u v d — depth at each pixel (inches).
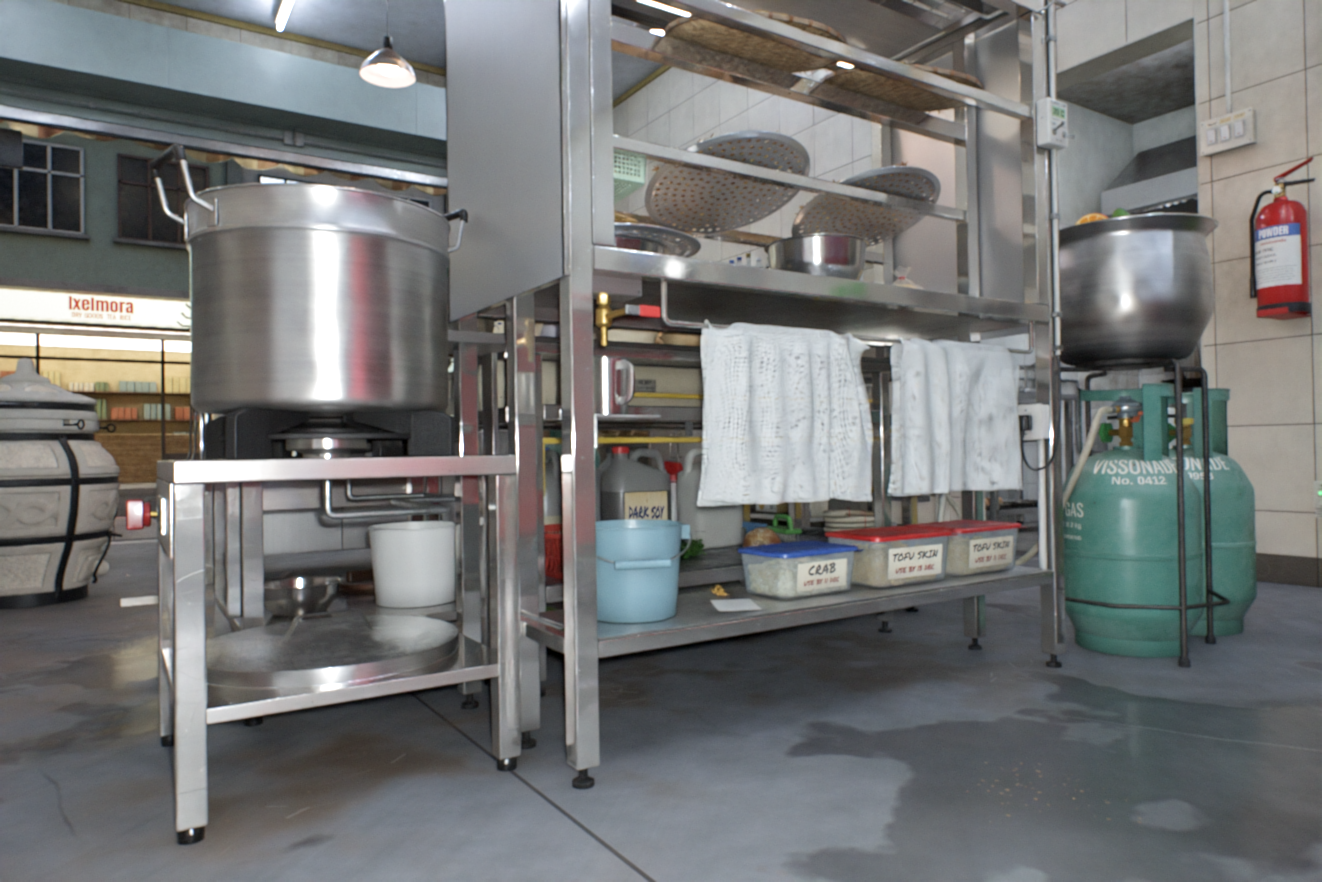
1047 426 75.18
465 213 61.32
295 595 68.50
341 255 49.39
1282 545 118.11
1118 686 69.44
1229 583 85.82
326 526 137.00
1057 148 75.49
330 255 49.13
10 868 41.38
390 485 90.51
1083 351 81.10
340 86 219.69
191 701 43.68
